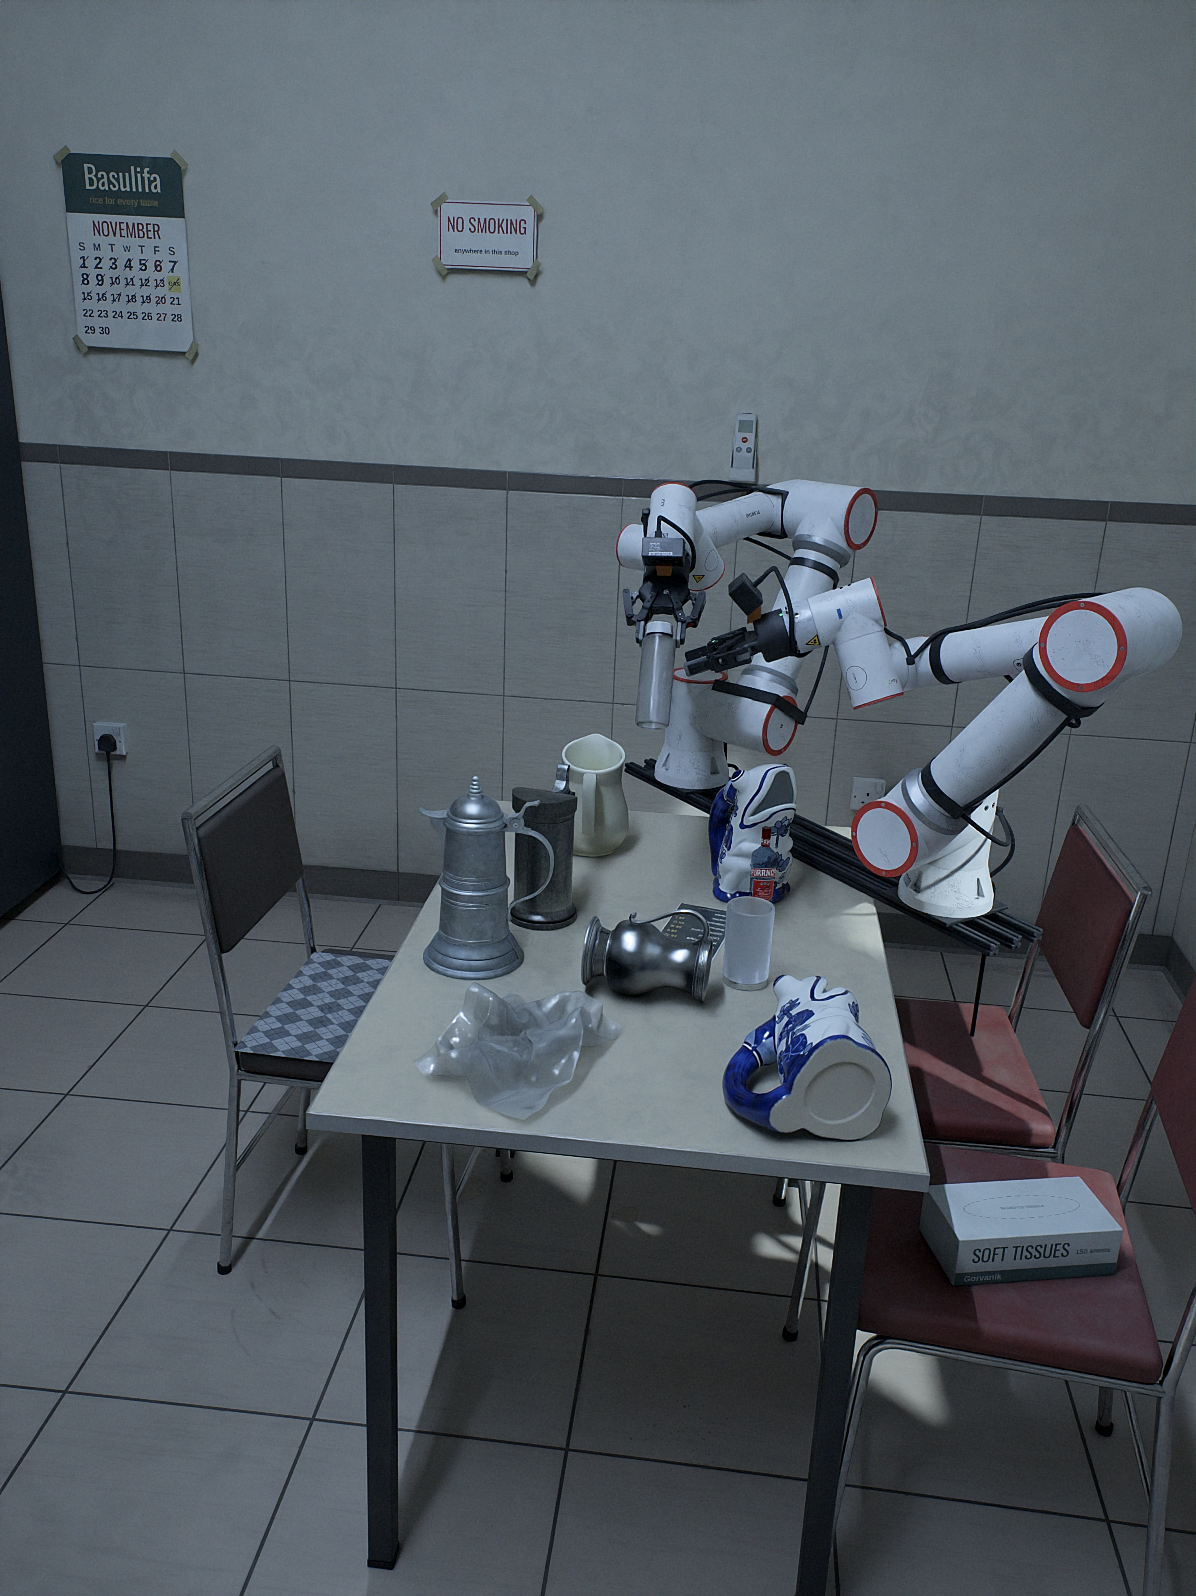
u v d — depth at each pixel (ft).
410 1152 9.202
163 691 12.501
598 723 12.125
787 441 11.136
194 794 12.815
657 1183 8.984
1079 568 11.210
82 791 12.937
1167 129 10.113
